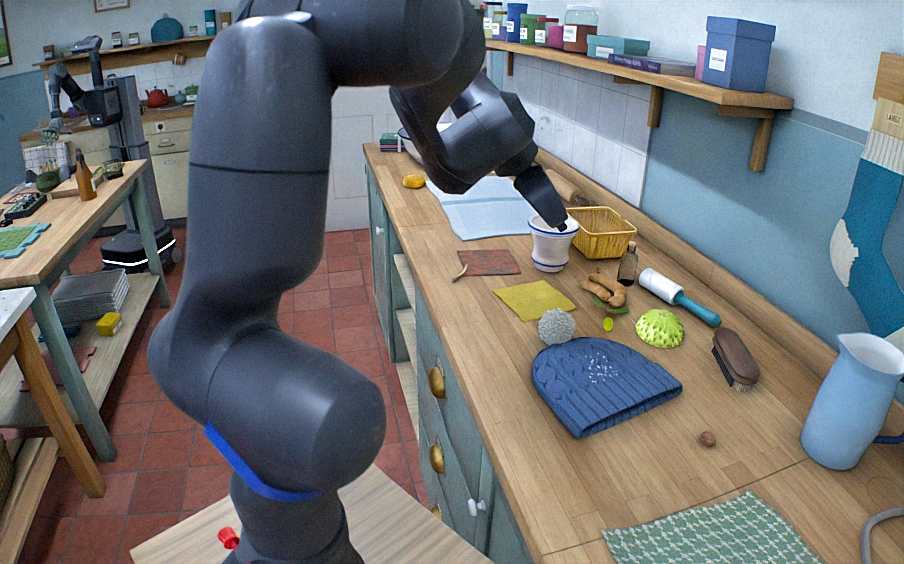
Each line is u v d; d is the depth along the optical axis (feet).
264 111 1.053
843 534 1.702
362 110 10.758
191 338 1.264
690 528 1.845
